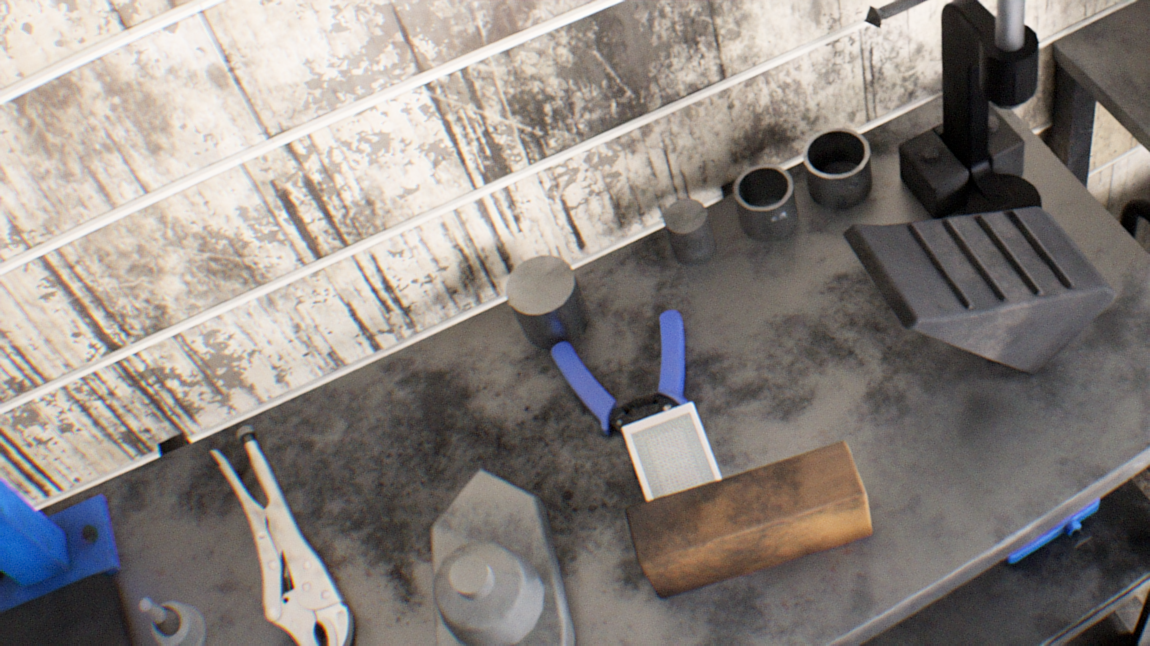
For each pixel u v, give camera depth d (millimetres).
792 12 1059
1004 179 1081
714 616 814
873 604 823
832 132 1113
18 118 674
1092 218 1089
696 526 794
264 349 921
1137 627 1472
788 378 968
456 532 825
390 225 931
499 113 934
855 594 829
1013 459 912
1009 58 912
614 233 1092
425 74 871
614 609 814
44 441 817
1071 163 1403
